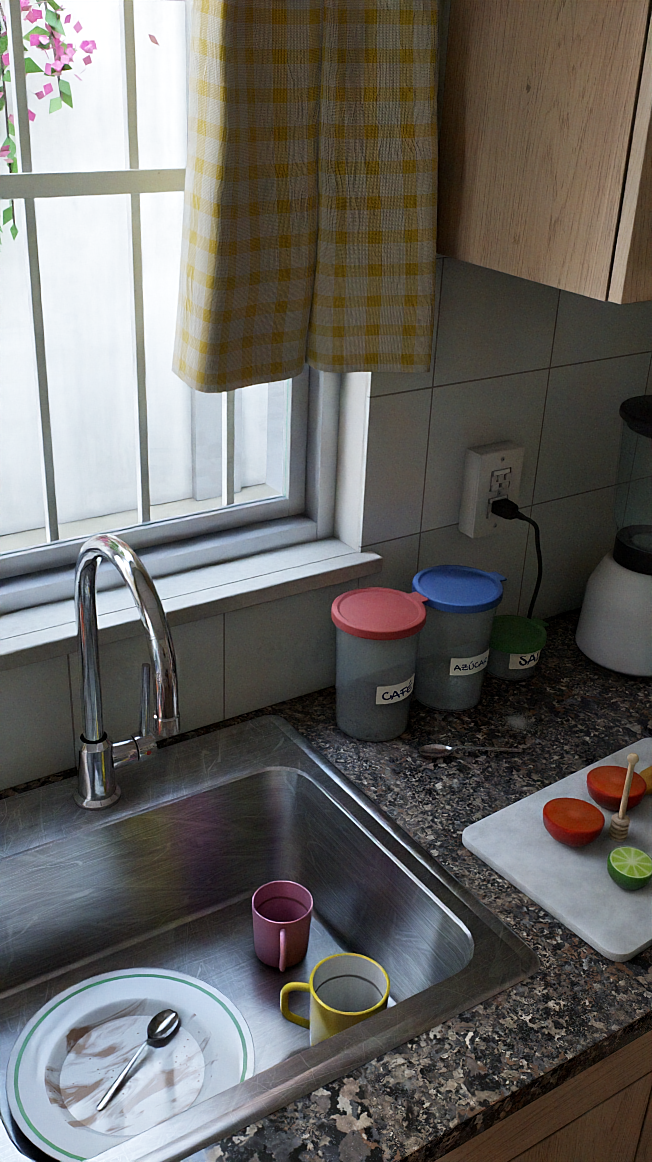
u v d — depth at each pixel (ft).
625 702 4.982
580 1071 3.315
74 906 4.137
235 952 4.312
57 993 4.099
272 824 4.529
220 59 3.471
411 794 4.329
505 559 5.305
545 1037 3.313
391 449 4.644
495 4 3.769
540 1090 3.222
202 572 4.551
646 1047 3.815
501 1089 3.145
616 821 4.039
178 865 4.349
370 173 3.953
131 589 3.368
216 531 4.694
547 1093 3.544
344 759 4.516
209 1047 3.861
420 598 4.619
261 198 3.836
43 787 4.257
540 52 3.650
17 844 3.970
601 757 4.598
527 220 3.860
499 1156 3.533
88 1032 3.928
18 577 4.271
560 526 5.431
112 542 3.477
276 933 4.145
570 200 3.678
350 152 3.886
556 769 4.512
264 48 3.634
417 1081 3.157
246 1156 2.929
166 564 4.495
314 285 4.109
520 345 4.814
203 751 4.514
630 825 4.155
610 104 3.460
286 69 3.677
